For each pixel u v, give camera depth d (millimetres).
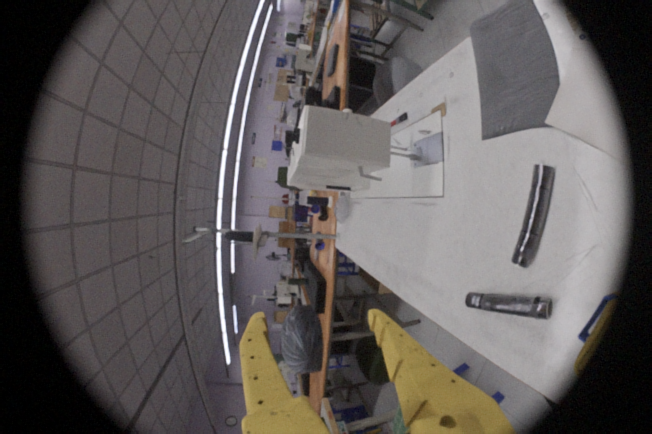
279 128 7500
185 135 2263
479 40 216
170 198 3221
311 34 3704
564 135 126
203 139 4607
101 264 1419
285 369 2421
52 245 781
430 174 370
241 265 7127
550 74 126
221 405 3087
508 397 452
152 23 1568
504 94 198
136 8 1172
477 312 226
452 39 986
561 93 118
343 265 2505
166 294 2906
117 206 1760
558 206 137
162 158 2797
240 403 3307
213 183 5867
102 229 1484
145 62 1764
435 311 313
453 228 304
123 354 1423
